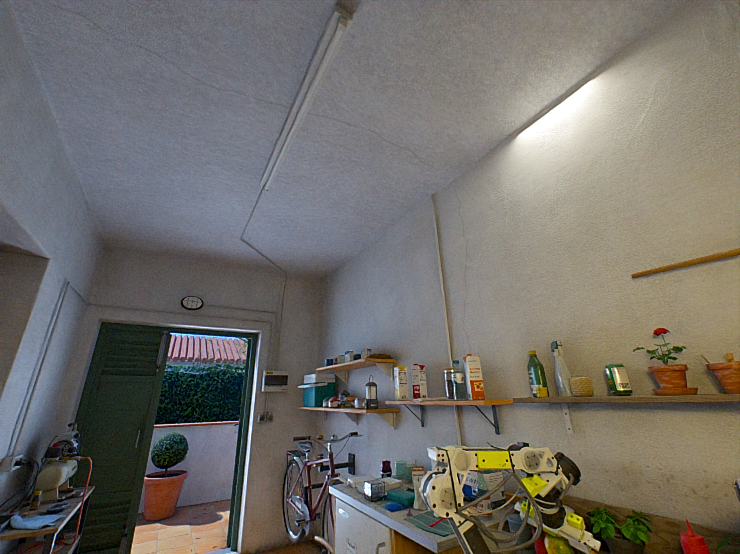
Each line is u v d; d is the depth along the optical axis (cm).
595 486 123.0
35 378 207.2
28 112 145.3
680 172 116.1
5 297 181.4
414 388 208.7
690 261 105.3
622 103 137.3
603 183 139.1
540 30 133.5
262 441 327.2
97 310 291.9
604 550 107.5
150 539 325.6
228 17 126.5
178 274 337.2
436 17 128.0
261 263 361.2
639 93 132.1
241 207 254.2
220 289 354.6
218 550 299.7
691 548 76.9
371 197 245.8
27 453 215.0
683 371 99.1
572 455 131.9
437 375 207.9
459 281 204.9
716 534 91.4
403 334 246.9
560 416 138.7
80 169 207.7
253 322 361.8
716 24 113.1
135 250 321.5
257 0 121.1
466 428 180.9
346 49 139.6
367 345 290.9
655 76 127.9
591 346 132.5
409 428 223.3
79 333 279.4
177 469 437.1
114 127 176.1
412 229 259.9
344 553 162.0
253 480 312.0
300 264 366.6
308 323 395.5
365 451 265.4
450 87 158.5
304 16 126.9
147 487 384.7
